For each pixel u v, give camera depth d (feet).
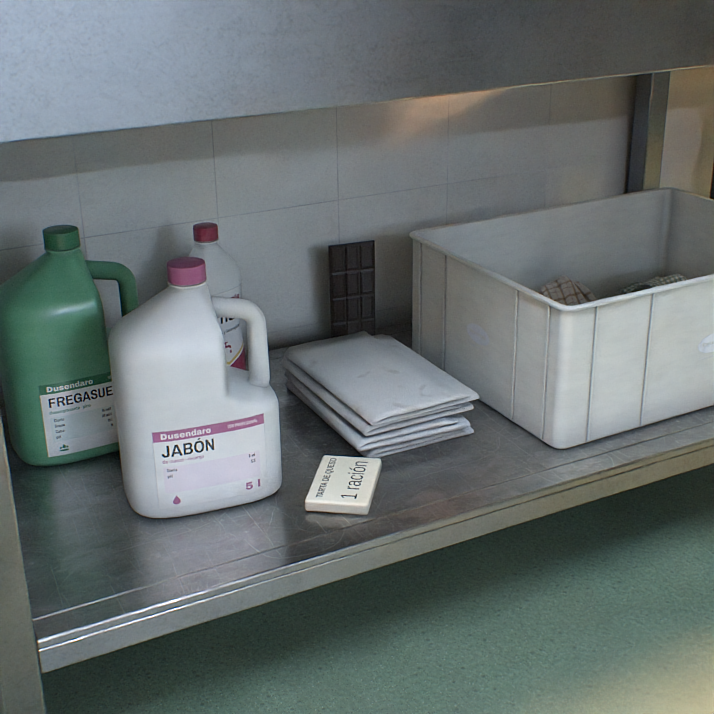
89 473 4.592
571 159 6.370
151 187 5.245
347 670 4.441
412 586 4.961
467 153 6.020
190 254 4.960
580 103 6.263
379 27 3.395
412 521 4.226
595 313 4.540
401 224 5.977
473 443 4.802
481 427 4.941
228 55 3.201
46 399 4.514
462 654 4.526
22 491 4.463
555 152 6.299
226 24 3.166
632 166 6.493
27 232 5.042
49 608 3.744
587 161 6.431
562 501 4.519
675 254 6.227
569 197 6.460
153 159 5.202
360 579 5.014
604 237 6.051
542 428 4.765
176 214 5.351
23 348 4.416
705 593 4.896
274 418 4.296
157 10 3.061
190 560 3.998
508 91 6.007
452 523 4.274
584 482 4.541
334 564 4.063
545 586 4.953
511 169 6.195
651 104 6.267
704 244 6.019
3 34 2.896
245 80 3.251
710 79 6.657
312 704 4.261
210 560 3.997
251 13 3.190
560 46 3.733
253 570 3.937
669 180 6.783
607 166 6.514
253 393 4.270
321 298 5.901
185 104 3.191
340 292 5.663
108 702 4.284
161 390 4.036
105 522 4.241
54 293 4.421
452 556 5.177
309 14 3.274
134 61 3.080
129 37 3.051
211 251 4.938
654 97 6.259
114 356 4.065
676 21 3.929
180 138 5.229
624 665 4.455
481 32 3.570
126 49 3.058
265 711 4.228
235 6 3.161
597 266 6.099
